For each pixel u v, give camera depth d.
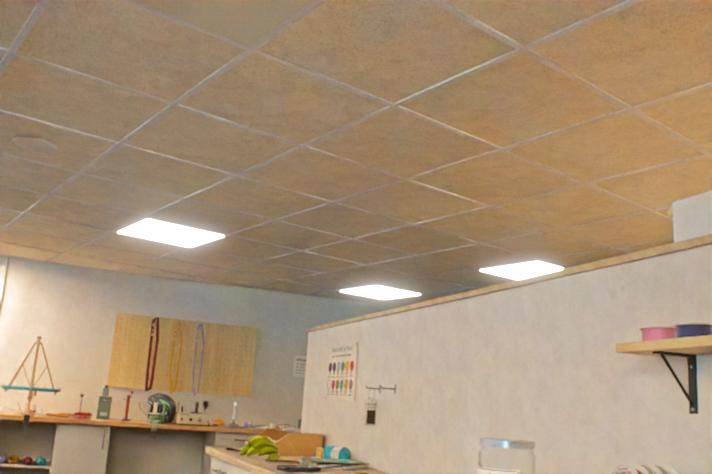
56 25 2.234
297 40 2.248
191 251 5.638
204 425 6.468
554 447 2.066
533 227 4.283
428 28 2.128
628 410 1.821
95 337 6.581
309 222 4.503
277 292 7.385
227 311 7.134
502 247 4.842
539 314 2.232
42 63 2.494
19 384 6.242
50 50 2.404
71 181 3.913
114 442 6.383
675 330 1.670
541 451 2.118
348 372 3.599
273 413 7.119
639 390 1.797
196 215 4.507
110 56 2.427
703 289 1.659
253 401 7.061
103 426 5.933
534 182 3.463
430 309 2.904
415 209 4.062
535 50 2.213
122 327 6.668
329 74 2.469
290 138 3.092
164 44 2.323
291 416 7.187
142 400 6.640
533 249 4.843
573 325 2.073
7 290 6.352
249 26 2.163
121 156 3.463
